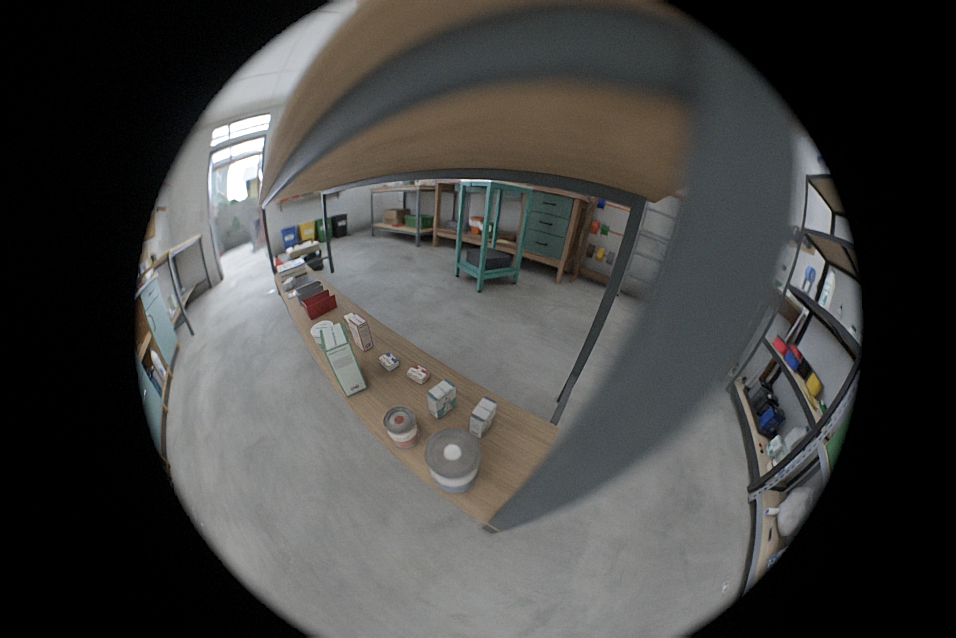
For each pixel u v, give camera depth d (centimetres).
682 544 29.8
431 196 298.8
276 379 67.4
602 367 110.3
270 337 87.3
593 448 7.9
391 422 42.9
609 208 190.7
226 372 54.7
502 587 28.7
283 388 65.4
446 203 291.5
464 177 65.7
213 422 31.1
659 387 5.3
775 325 78.8
